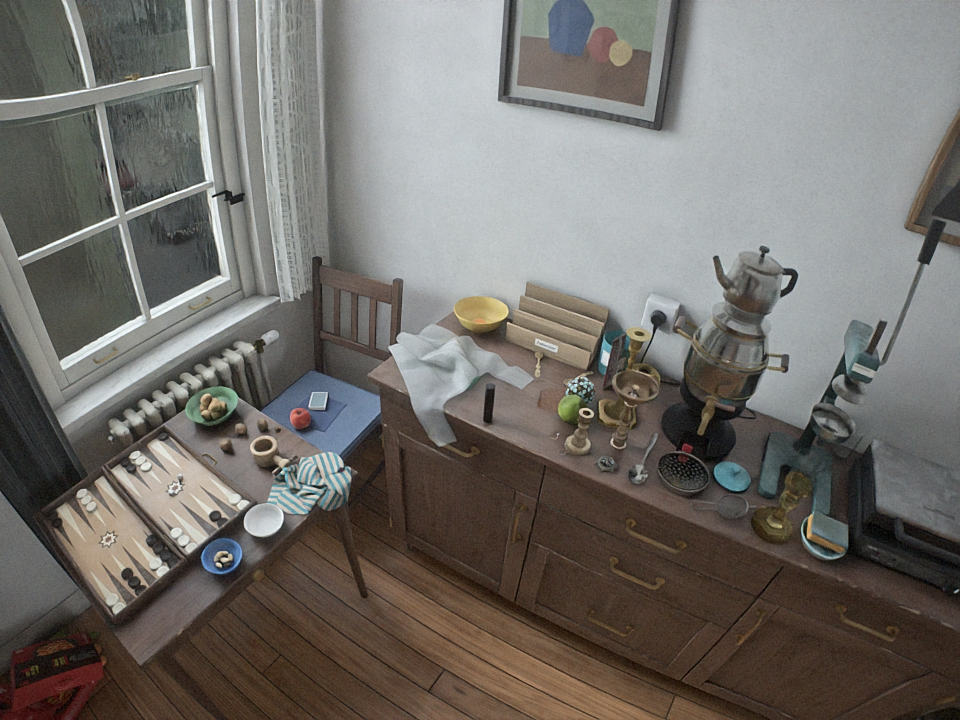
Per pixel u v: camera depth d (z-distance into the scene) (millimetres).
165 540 1070
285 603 1659
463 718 1373
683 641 1252
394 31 1354
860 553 893
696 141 1091
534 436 1211
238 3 1291
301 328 2125
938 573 807
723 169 1088
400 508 1666
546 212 1399
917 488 879
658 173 1180
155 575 1011
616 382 1110
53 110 1035
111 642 1405
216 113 1488
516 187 1410
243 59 1405
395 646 1569
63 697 1195
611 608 1344
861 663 950
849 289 1037
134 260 1439
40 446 1119
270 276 1878
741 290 966
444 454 1395
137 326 1524
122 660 1362
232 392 1516
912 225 873
